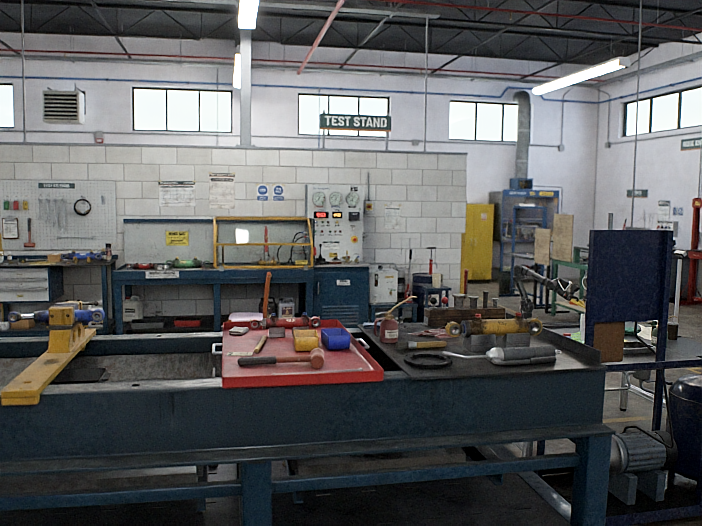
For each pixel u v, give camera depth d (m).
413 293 7.378
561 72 11.669
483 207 11.687
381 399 2.157
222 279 6.465
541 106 12.213
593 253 2.641
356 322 6.903
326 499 2.561
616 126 11.895
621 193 11.776
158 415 2.010
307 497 2.577
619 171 11.827
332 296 6.819
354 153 7.433
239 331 2.793
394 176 7.559
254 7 6.003
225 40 10.908
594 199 12.652
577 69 12.287
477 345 2.522
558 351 2.523
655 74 10.747
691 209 9.949
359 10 7.326
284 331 2.766
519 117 11.876
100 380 2.396
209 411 2.042
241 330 2.817
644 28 8.613
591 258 2.651
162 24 9.826
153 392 2.000
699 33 9.677
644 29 8.387
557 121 12.314
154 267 6.576
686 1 8.238
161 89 10.875
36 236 6.819
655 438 2.951
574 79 9.373
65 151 6.790
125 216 6.989
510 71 12.012
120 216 6.978
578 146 12.460
